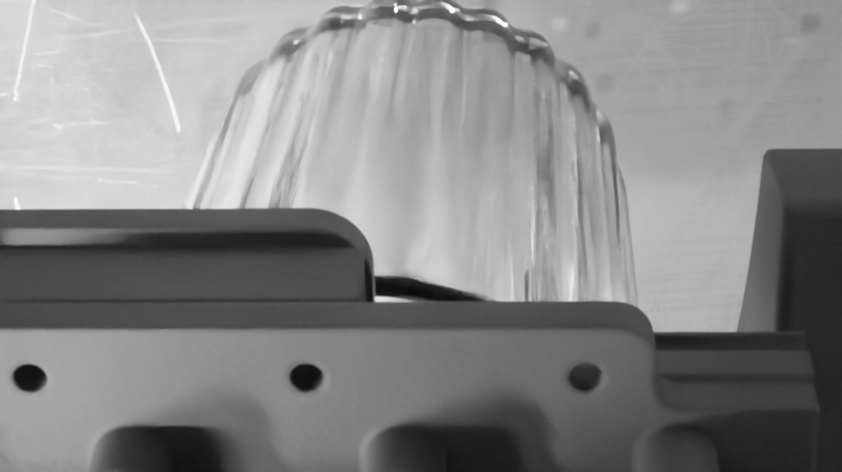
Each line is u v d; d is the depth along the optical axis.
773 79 0.389
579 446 0.154
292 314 0.151
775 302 0.170
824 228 0.165
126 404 0.153
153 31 0.378
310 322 0.150
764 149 0.392
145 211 0.163
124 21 0.378
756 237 0.177
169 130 0.382
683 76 0.388
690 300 0.397
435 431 0.154
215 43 0.380
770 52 0.388
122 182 0.384
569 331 0.149
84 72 0.379
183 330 0.150
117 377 0.152
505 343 0.150
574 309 0.151
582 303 0.151
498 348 0.150
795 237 0.165
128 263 0.160
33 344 0.151
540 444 0.154
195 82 0.381
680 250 0.395
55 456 0.156
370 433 0.154
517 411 0.153
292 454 0.155
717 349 0.160
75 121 0.381
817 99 0.391
